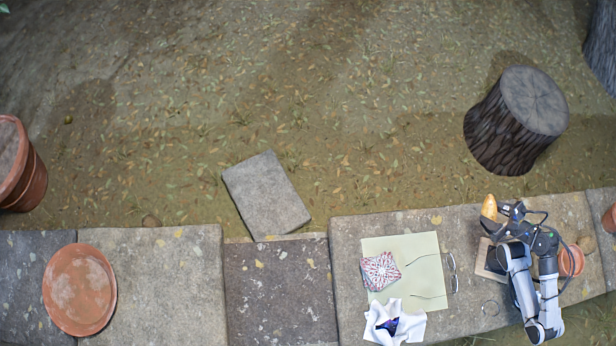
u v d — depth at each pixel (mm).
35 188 1776
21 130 1594
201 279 1130
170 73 2289
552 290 861
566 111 1821
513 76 1878
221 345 1055
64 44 2382
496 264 1133
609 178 2195
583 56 2650
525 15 2767
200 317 1083
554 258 866
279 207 1915
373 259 1137
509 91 1832
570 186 2144
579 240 1211
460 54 2490
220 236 1197
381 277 1117
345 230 1220
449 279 1172
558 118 1795
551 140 1805
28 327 992
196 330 1066
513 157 1997
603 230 1265
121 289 1093
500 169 2106
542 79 1895
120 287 1095
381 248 1199
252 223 1874
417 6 2656
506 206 1053
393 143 2174
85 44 2381
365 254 1189
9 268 1065
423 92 2332
